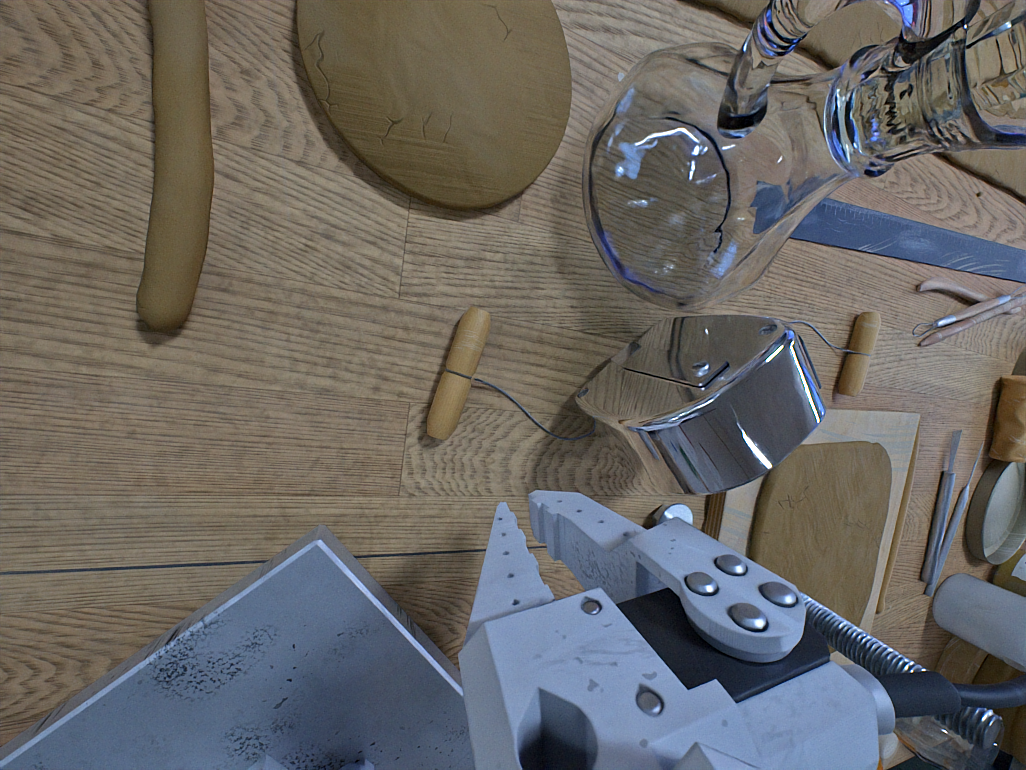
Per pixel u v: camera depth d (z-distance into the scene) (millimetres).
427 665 178
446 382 166
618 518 121
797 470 248
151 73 127
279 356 153
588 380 204
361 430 168
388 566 181
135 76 126
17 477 130
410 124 150
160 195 123
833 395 277
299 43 134
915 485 336
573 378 200
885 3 240
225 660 147
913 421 298
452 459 184
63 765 133
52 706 143
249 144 139
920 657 391
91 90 123
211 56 132
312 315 155
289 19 138
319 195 149
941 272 303
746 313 236
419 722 181
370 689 170
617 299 203
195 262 131
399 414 172
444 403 166
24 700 139
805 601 155
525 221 179
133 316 135
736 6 197
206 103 127
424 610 190
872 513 286
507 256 179
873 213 262
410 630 177
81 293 129
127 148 128
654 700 61
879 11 231
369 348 164
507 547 113
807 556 265
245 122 138
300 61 141
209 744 149
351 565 165
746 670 68
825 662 70
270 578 149
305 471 162
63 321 129
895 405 307
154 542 147
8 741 139
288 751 161
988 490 369
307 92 143
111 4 121
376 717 173
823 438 262
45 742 131
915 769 1566
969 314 307
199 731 148
